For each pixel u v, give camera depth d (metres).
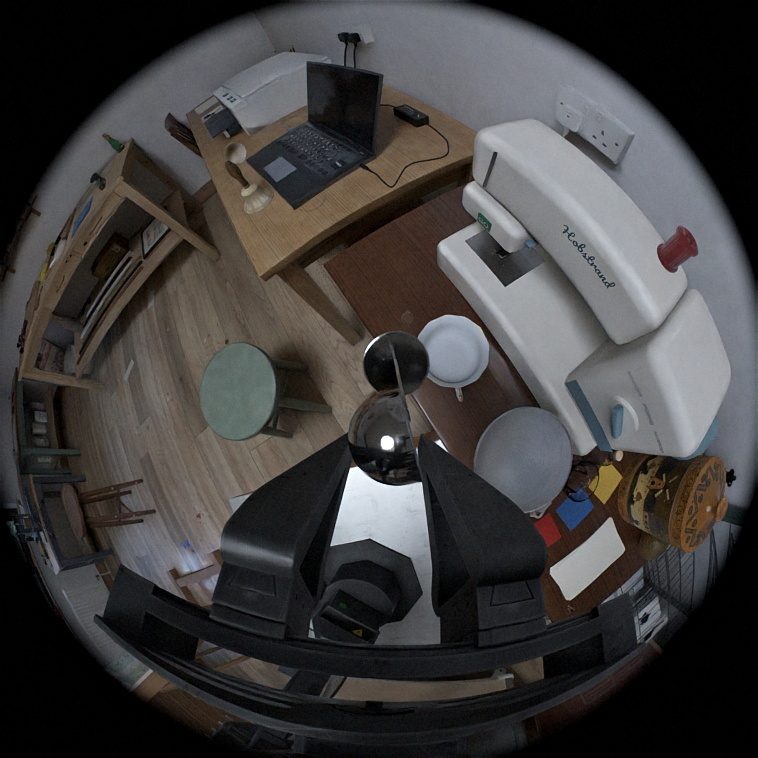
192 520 1.338
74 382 1.285
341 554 0.501
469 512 0.076
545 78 0.227
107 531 1.506
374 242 0.519
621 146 0.213
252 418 0.815
